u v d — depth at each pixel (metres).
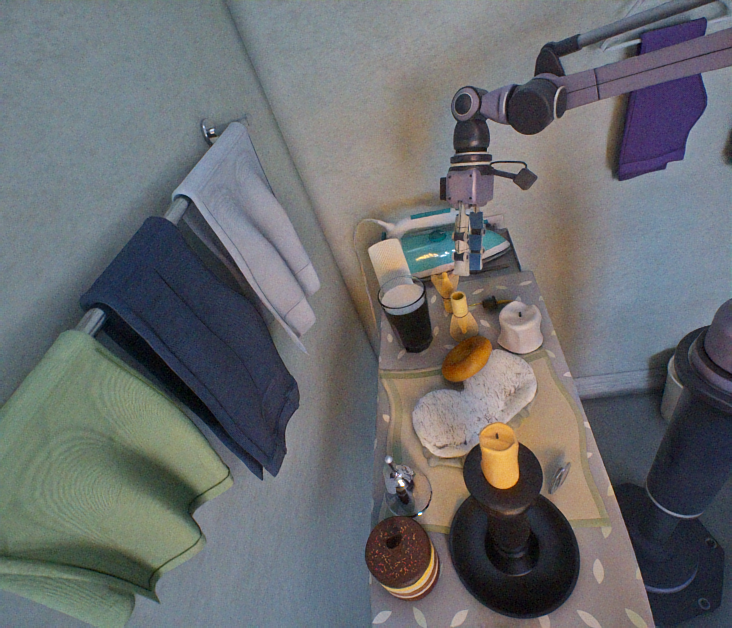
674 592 1.085
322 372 0.965
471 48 0.818
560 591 0.490
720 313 0.575
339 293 1.198
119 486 0.289
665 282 1.192
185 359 0.390
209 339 0.426
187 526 0.327
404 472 0.581
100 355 0.309
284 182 0.929
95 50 0.454
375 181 1.032
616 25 0.478
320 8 0.788
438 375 0.778
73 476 0.268
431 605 0.525
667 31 0.733
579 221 1.072
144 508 0.298
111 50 0.478
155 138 0.528
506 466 0.344
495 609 0.494
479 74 0.850
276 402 0.546
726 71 0.815
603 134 0.916
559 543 0.527
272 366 0.538
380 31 0.808
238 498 0.574
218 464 0.378
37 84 0.380
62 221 0.383
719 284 1.184
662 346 1.379
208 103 0.668
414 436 0.703
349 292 1.299
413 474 0.590
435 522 0.594
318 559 0.783
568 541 0.522
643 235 1.088
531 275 0.894
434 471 0.649
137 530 0.299
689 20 0.762
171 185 0.544
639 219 1.057
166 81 0.570
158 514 0.306
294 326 0.655
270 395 0.534
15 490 0.239
